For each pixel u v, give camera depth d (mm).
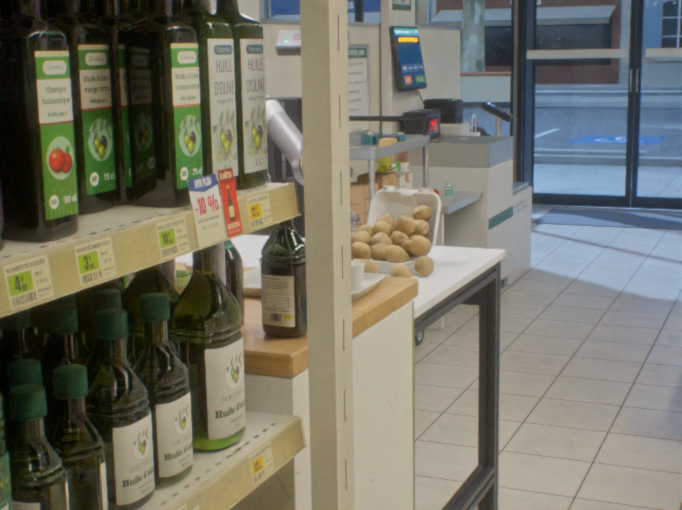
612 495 3262
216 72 1285
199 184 1210
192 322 1335
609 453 3597
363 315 1786
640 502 3209
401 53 5700
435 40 6543
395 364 1945
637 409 4025
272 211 1367
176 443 1251
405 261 2562
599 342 4939
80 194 1182
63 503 1059
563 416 3963
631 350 4801
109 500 1175
